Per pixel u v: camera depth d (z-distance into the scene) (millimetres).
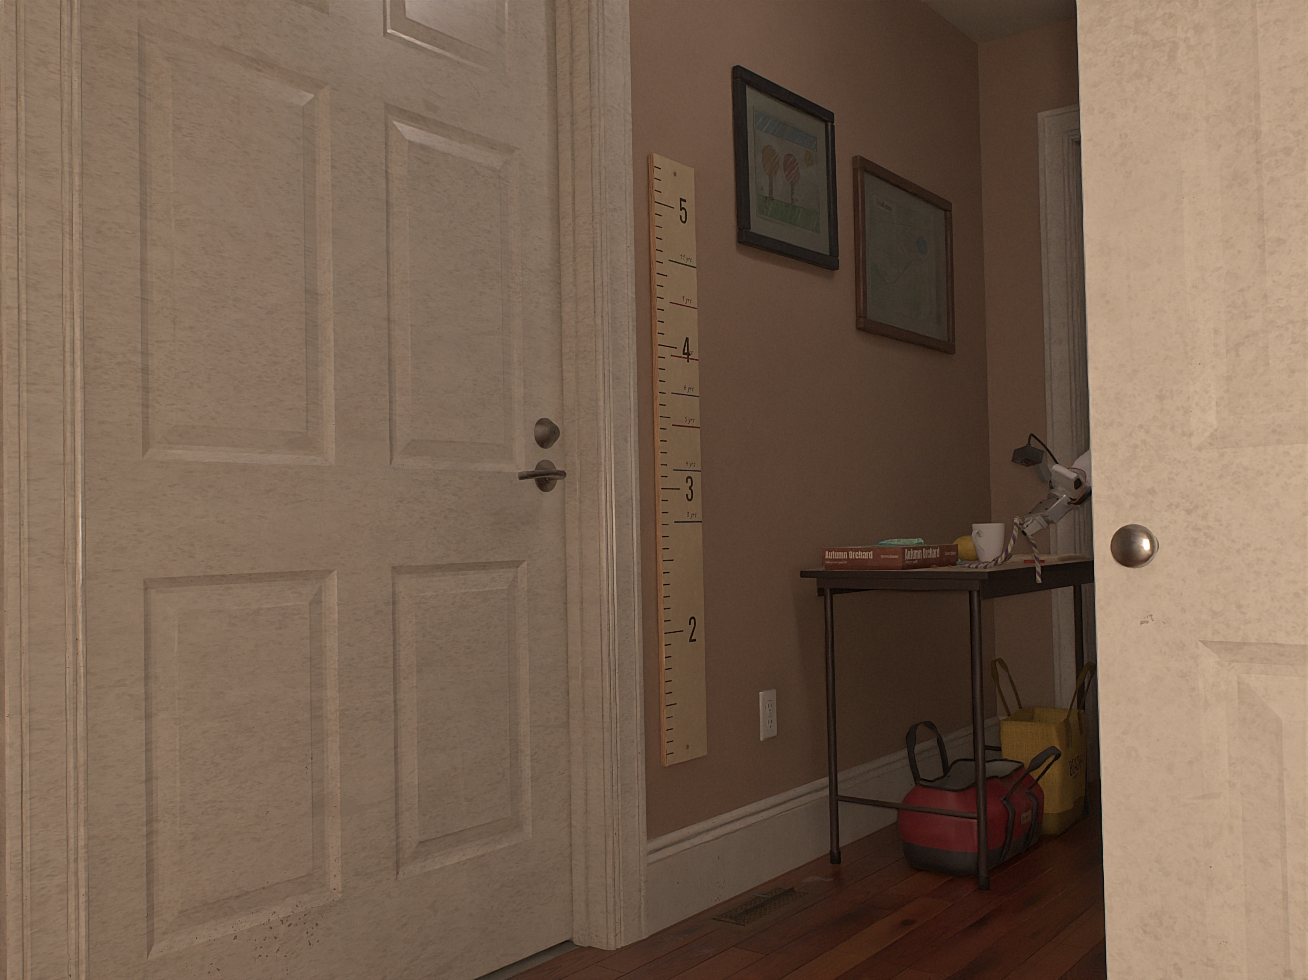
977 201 3982
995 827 2803
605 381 2396
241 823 1819
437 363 2166
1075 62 3827
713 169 2746
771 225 2918
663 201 2560
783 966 2250
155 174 1749
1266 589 849
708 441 2694
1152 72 902
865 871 2854
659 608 2518
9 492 1465
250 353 1859
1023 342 3923
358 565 2007
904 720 3425
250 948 1821
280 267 1908
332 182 1991
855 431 3249
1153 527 900
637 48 2534
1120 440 916
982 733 2700
